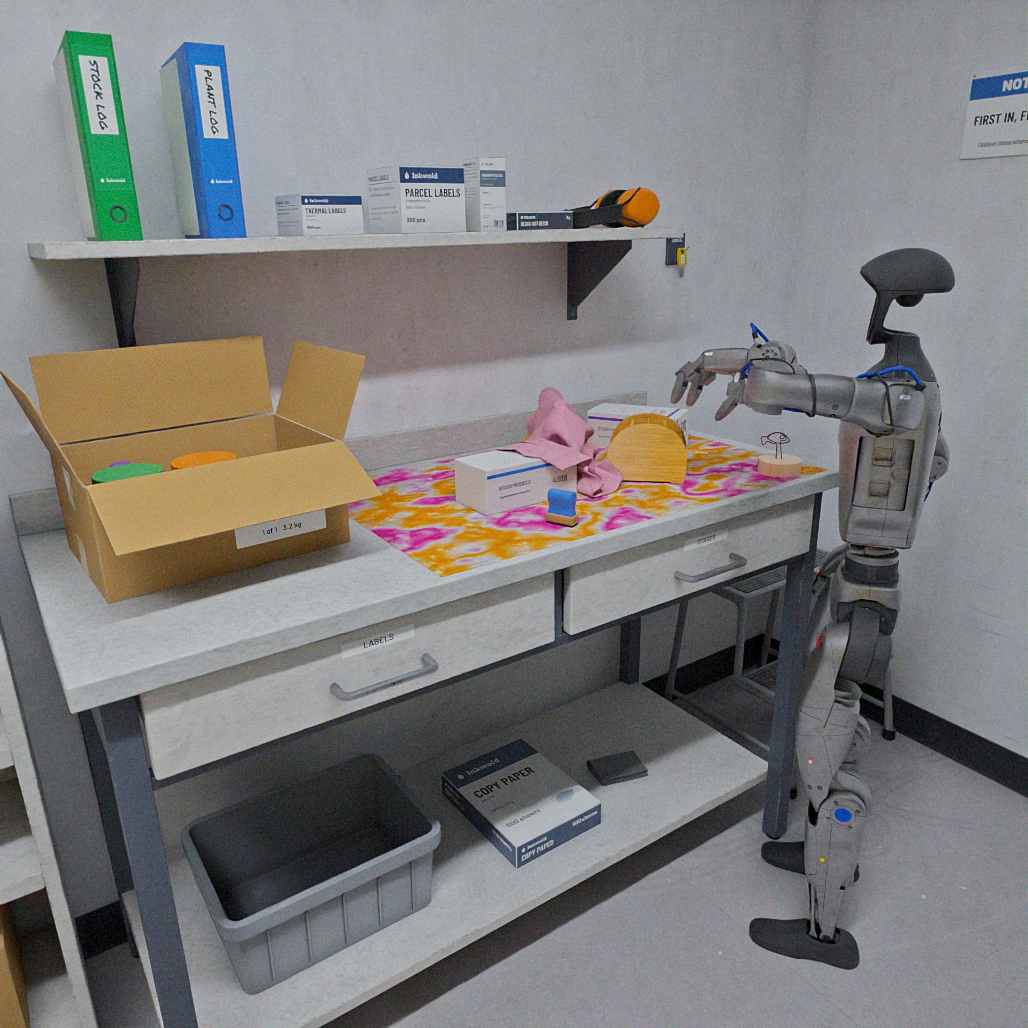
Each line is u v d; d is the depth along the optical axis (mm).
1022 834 1920
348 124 1512
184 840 1473
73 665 948
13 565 1390
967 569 2057
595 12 1739
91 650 981
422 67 1562
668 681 2361
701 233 2069
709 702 2476
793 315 2332
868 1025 1474
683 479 1549
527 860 1631
